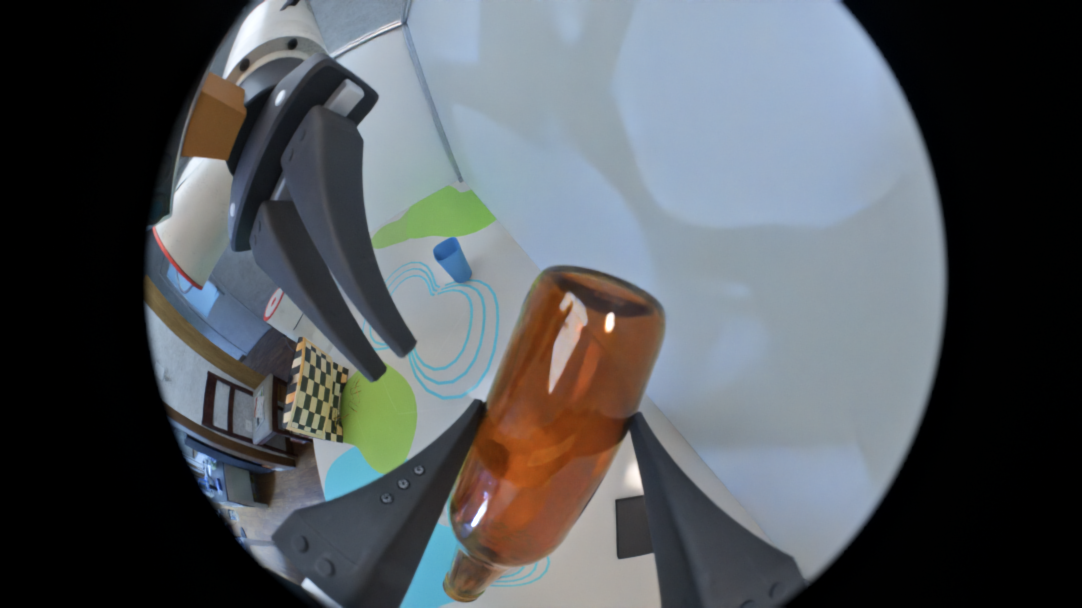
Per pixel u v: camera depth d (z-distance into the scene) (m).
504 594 0.130
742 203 0.084
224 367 0.493
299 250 0.055
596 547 0.186
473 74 0.253
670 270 0.160
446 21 0.204
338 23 0.567
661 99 0.090
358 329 0.068
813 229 0.054
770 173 0.063
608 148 0.149
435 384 0.389
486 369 0.399
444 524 0.200
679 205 0.123
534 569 0.167
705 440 0.213
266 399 0.597
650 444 0.058
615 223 0.193
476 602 0.112
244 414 0.463
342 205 0.052
